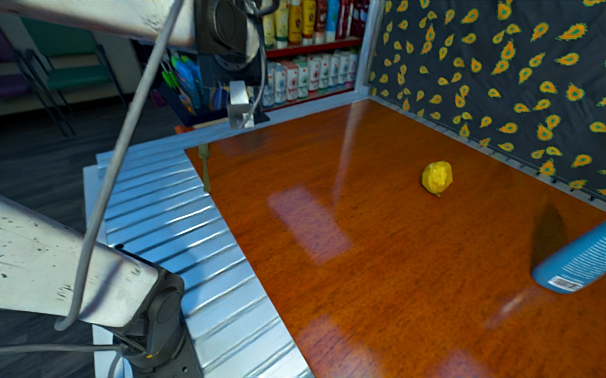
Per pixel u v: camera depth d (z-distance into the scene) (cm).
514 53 63.3
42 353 104.0
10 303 14.6
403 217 52.7
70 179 185.2
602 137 56.0
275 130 78.3
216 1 21.3
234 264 43.1
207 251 44.6
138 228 47.7
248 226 49.1
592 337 36.4
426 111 88.1
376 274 42.5
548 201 58.5
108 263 19.8
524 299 40.3
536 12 57.7
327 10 140.2
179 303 27.8
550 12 55.9
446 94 80.5
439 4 73.2
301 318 36.6
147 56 257.1
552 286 40.8
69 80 208.5
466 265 44.6
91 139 226.8
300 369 32.1
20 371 99.2
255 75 39.9
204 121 131.1
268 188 57.7
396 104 97.2
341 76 174.9
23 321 112.7
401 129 82.4
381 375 31.9
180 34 19.5
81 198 171.2
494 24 64.6
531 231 51.3
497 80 68.2
